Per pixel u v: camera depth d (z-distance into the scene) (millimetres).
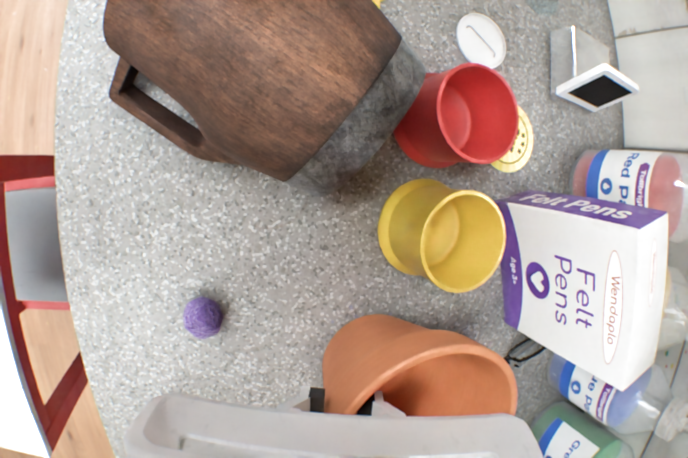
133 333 296
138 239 287
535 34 347
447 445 163
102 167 270
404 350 228
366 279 341
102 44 251
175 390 313
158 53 179
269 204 309
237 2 163
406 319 357
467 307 373
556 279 293
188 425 165
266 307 322
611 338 237
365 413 226
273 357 331
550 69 358
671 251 341
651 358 235
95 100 258
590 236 245
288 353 334
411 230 285
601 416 325
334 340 327
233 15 164
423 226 269
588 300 259
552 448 386
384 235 328
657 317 226
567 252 274
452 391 307
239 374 326
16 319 392
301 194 315
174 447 145
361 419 188
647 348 229
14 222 786
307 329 334
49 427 422
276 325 327
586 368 269
